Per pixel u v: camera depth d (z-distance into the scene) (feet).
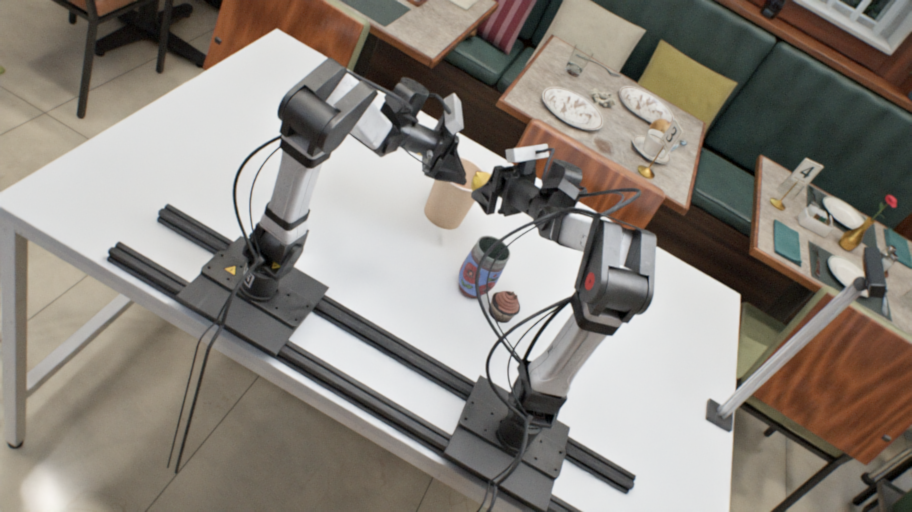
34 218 4.249
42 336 6.688
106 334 6.948
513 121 10.658
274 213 3.928
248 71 6.059
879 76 10.378
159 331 7.189
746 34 10.196
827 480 9.428
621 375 5.243
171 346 7.125
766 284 10.635
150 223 4.553
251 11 7.150
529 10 10.684
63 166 4.601
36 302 6.899
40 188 4.414
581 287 3.612
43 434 6.096
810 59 10.109
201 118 5.424
